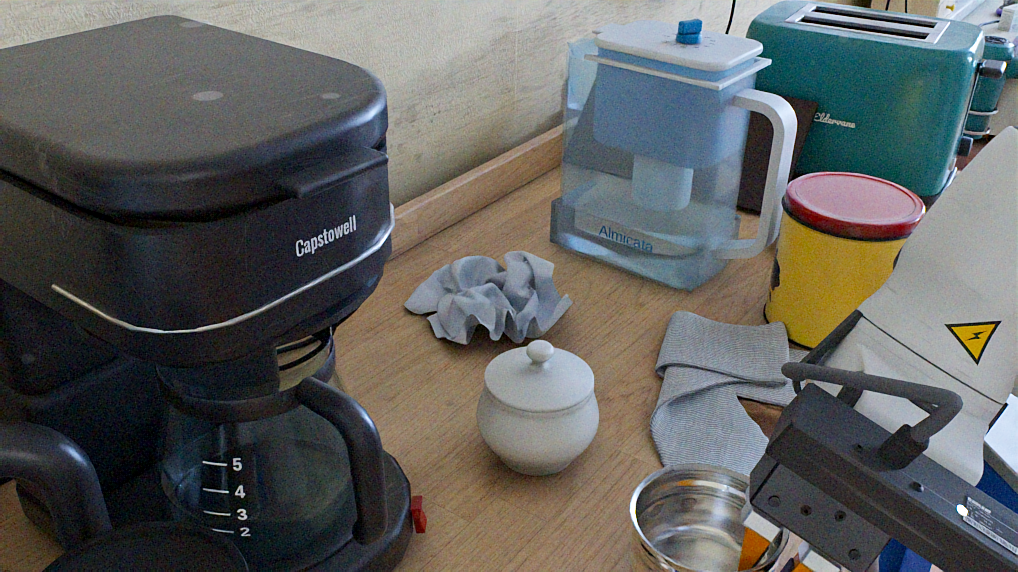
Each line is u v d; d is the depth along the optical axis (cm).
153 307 40.3
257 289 42.2
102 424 57.5
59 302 44.6
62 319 53.0
